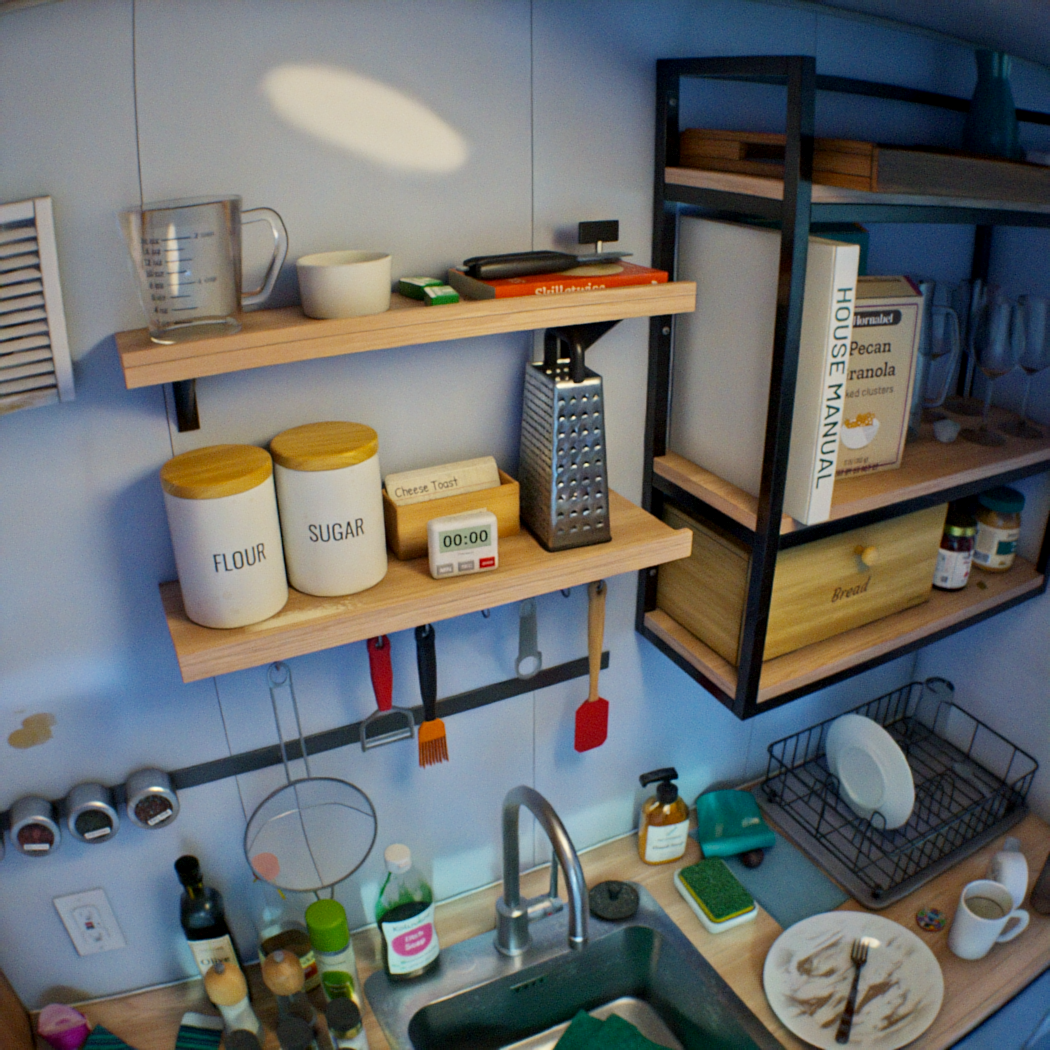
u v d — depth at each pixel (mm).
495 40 863
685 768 1438
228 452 850
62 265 764
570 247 996
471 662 1156
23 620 870
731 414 1031
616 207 1001
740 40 984
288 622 855
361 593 906
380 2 797
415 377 974
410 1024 1108
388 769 1163
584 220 990
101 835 957
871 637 1161
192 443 889
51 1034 962
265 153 811
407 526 955
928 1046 1014
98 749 963
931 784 1394
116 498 873
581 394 934
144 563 912
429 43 836
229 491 789
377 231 892
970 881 1284
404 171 879
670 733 1386
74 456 837
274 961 1018
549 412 939
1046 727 1371
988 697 1484
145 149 758
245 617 843
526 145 925
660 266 1034
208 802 1057
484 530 921
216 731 1026
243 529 810
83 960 1058
